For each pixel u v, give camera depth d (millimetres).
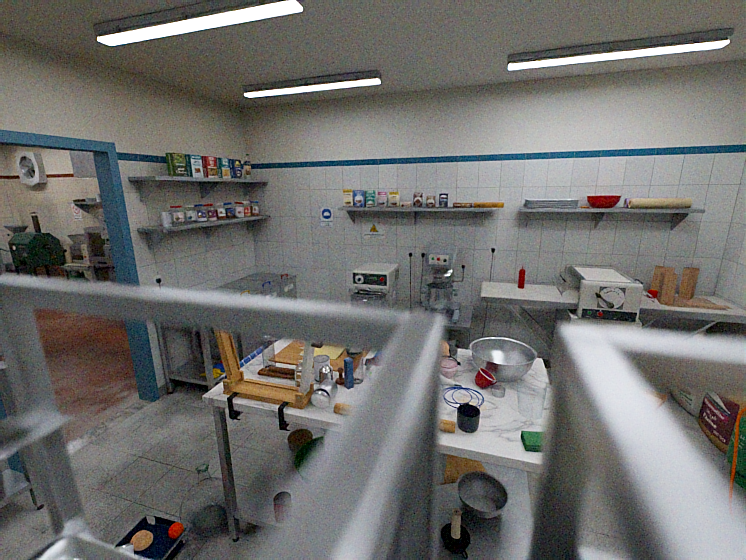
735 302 2823
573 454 217
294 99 3696
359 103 3628
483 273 3649
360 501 99
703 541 86
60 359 4019
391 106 3540
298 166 3994
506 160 3340
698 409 2841
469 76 3004
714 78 2763
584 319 2823
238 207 3860
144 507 2124
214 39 2198
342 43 2285
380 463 112
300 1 1687
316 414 1529
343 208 3652
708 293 3102
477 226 3559
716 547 85
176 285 3347
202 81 3043
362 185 3820
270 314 262
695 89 2812
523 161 3299
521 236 3456
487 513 1737
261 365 1961
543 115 3165
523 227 3431
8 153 6103
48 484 419
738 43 2373
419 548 271
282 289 4058
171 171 3059
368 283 3534
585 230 3276
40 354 398
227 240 3966
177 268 3346
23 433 383
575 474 220
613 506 117
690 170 2941
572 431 214
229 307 272
